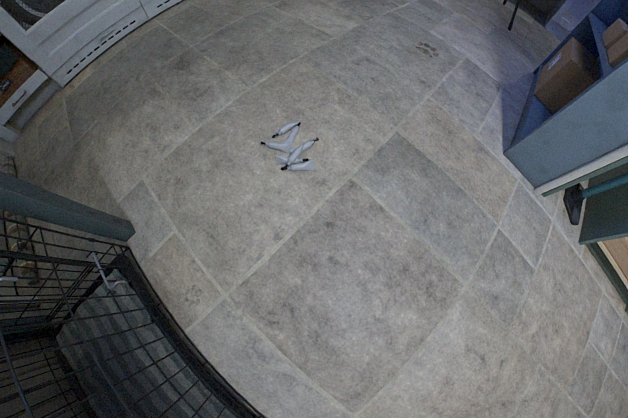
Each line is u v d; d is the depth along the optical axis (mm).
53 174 595
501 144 638
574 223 523
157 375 394
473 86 728
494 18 992
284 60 739
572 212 536
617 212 398
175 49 790
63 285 465
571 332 411
